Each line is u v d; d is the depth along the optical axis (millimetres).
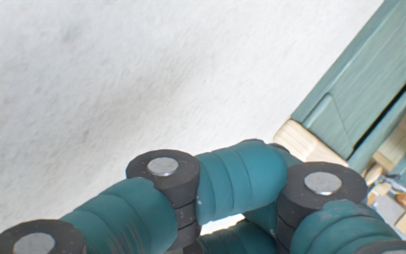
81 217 120
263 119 380
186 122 252
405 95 1371
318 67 412
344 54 446
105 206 123
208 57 220
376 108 1084
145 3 154
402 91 1776
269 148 145
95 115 176
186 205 134
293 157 160
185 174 134
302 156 446
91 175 205
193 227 138
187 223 136
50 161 172
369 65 545
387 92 1022
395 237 132
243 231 154
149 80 190
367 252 123
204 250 149
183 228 136
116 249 119
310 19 304
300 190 144
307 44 337
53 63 138
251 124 361
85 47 145
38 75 137
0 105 133
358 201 140
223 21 208
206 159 140
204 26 197
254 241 152
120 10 147
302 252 136
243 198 140
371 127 1730
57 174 182
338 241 129
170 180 132
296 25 290
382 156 3119
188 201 134
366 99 772
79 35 139
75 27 136
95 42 147
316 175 149
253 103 328
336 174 150
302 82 402
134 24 157
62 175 186
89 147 188
